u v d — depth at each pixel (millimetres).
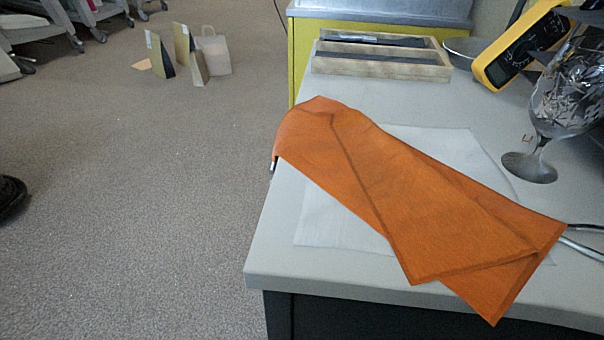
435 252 290
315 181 360
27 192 1525
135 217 1433
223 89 2453
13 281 1192
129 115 2095
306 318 339
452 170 389
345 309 320
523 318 277
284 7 4499
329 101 493
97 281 1189
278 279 274
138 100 2254
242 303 1148
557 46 547
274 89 2502
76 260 1254
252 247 290
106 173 1650
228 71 2653
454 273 275
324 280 269
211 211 1480
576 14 441
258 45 3251
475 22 982
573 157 426
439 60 630
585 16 430
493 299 260
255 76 2669
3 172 1623
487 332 322
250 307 1138
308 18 980
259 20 3941
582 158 425
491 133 464
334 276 271
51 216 1418
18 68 2341
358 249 293
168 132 1965
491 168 398
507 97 560
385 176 371
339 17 967
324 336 363
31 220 1399
